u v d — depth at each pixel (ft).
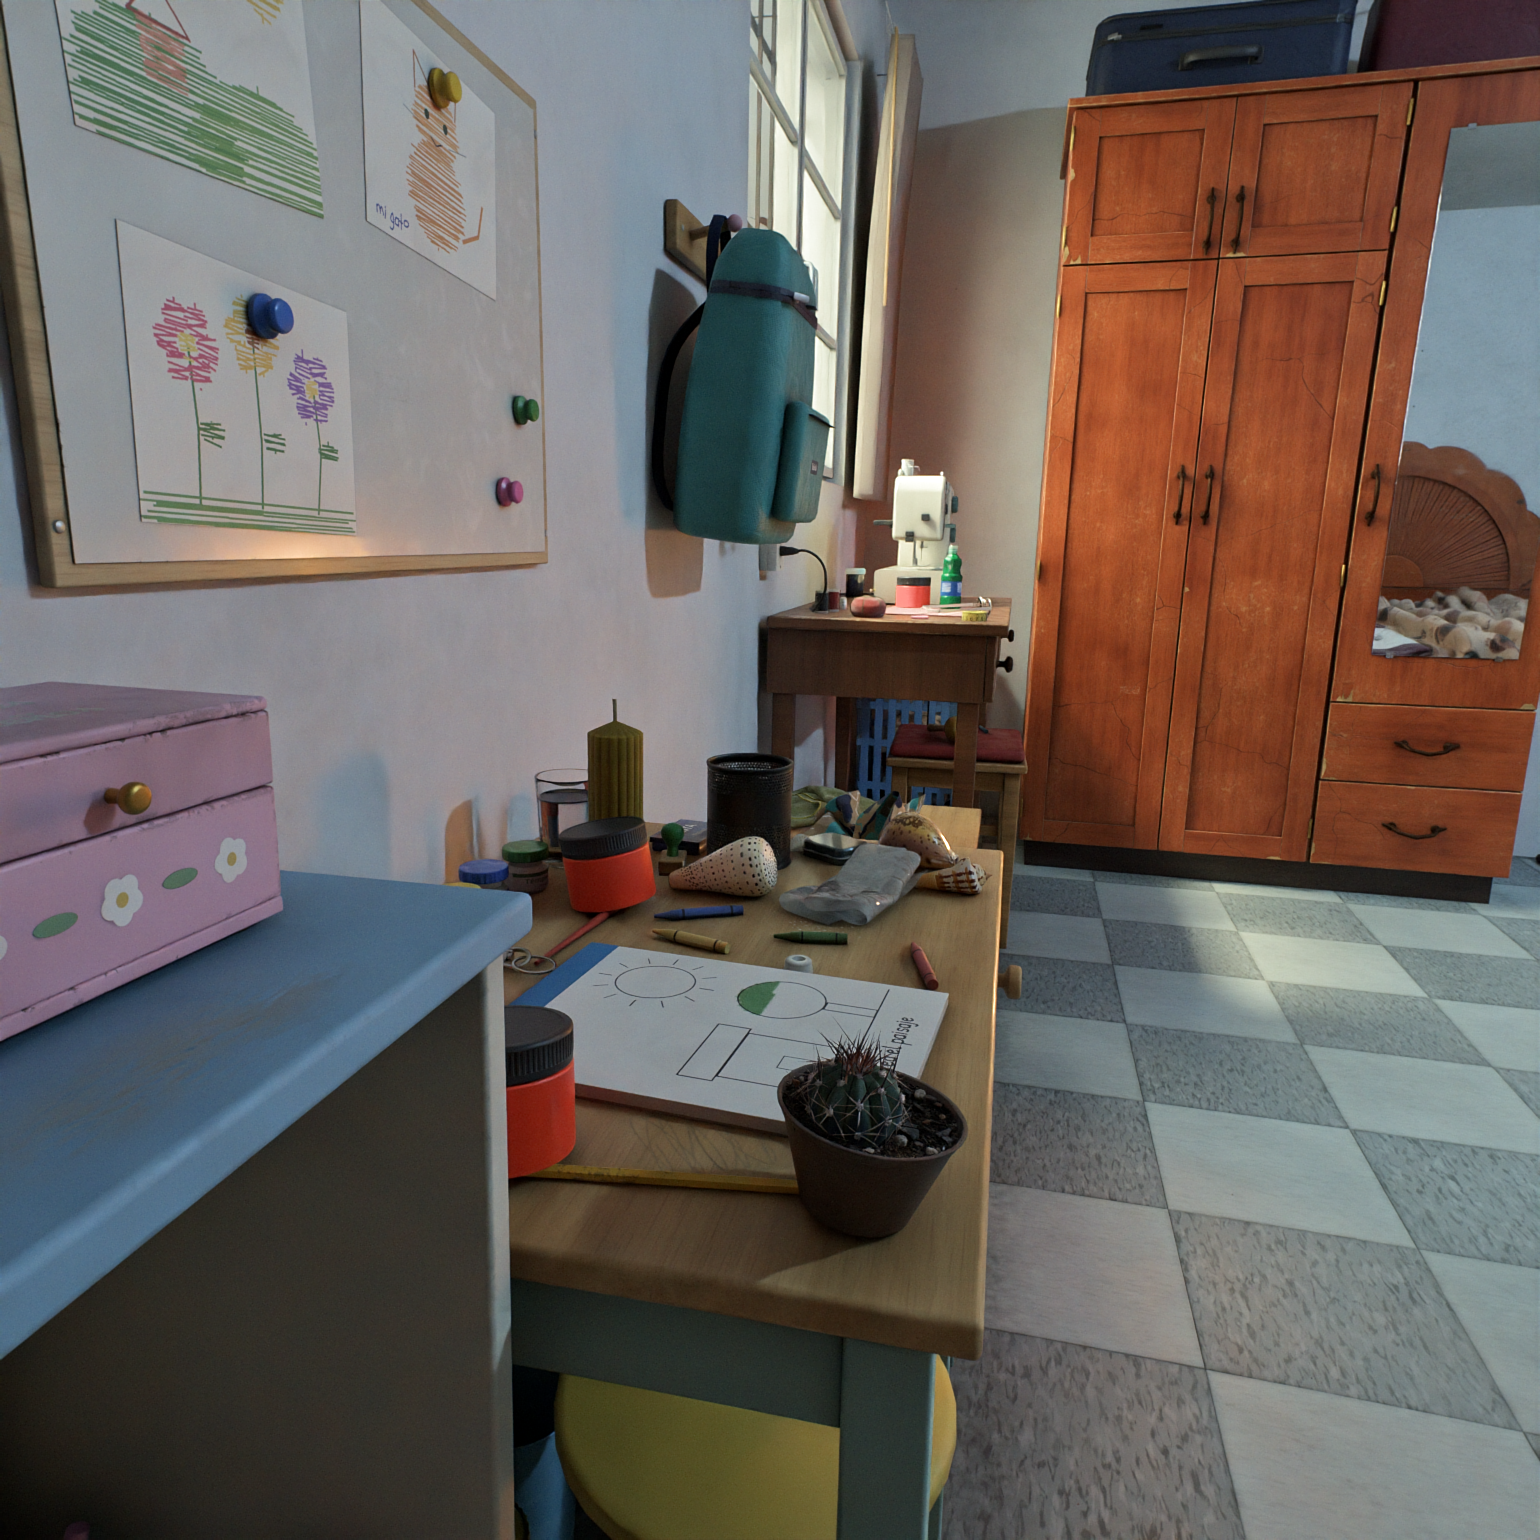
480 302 3.141
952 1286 1.576
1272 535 9.063
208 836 1.237
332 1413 1.639
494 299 3.215
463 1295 1.547
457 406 3.047
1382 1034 6.843
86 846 1.087
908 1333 1.524
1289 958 8.032
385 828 2.906
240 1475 1.701
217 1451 1.702
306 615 2.529
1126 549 9.329
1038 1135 5.589
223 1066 1.004
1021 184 10.631
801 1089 1.695
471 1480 1.605
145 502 1.993
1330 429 8.827
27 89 1.738
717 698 6.132
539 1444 2.992
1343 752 9.241
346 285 2.532
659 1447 2.321
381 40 2.615
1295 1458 3.709
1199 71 8.674
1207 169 8.655
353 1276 1.583
